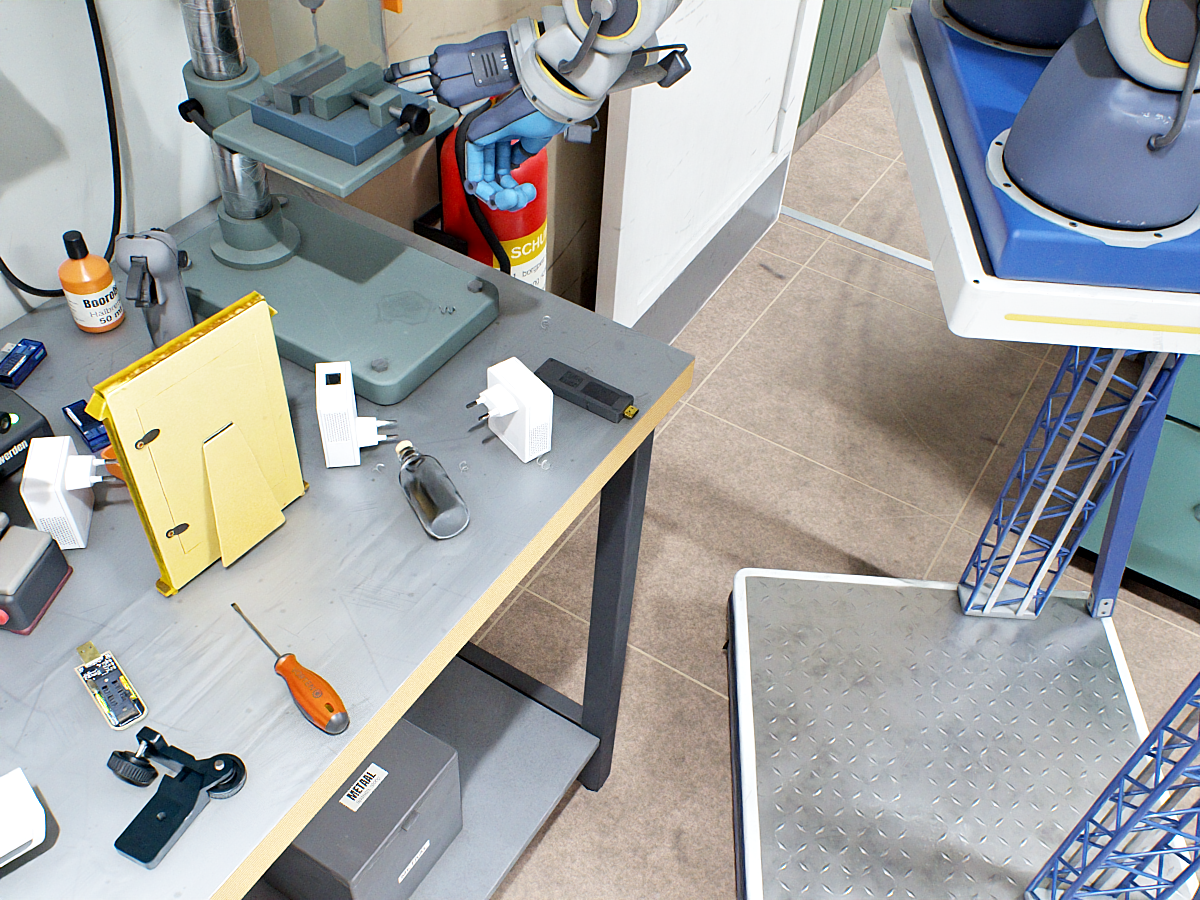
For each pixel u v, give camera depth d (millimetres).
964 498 2237
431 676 903
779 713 1658
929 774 1606
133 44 1094
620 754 1801
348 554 941
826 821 1546
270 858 792
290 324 1089
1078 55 778
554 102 807
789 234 2821
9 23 978
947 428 2373
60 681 842
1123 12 686
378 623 896
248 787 794
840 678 1707
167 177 1201
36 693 834
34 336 1098
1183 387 1778
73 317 1101
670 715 1856
